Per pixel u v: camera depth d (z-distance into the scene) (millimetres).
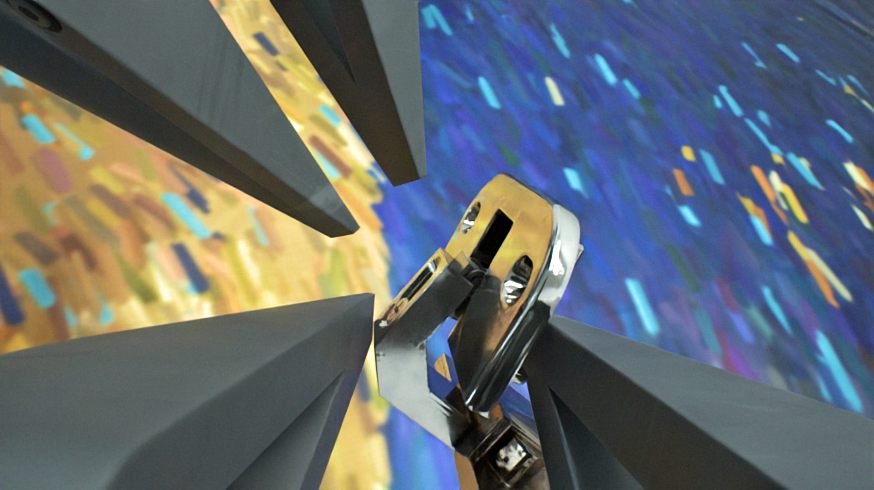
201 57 71
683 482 52
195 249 271
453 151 332
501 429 99
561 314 282
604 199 329
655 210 330
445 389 108
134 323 247
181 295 257
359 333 100
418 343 100
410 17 89
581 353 79
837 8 493
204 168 92
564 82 382
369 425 238
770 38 451
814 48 452
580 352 80
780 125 392
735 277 312
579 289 292
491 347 79
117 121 88
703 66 416
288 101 334
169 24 68
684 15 450
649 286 299
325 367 80
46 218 268
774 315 301
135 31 66
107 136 300
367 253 284
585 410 77
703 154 363
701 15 454
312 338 72
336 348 85
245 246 276
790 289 313
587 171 339
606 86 386
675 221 328
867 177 375
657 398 58
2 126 293
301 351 68
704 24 448
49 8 60
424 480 229
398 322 99
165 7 67
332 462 228
